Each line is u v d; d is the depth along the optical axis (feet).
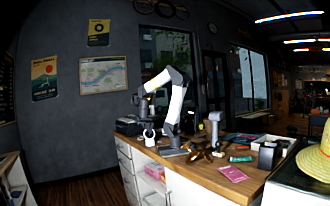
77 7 6.868
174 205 2.722
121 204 6.190
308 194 1.009
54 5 5.912
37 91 6.522
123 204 6.196
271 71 20.146
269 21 15.852
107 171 9.307
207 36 12.704
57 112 7.382
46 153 7.116
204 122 4.102
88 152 8.603
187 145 2.358
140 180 4.487
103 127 9.012
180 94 2.750
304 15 11.301
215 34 13.223
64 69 7.300
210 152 2.808
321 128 13.229
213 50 13.208
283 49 23.660
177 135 3.017
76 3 6.746
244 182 1.721
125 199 6.573
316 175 1.154
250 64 17.346
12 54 4.709
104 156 9.174
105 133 9.110
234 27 14.761
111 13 8.211
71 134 7.961
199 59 12.422
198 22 12.038
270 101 20.337
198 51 12.296
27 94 6.159
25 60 5.722
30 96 6.292
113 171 9.473
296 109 24.472
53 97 7.151
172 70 2.657
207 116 13.774
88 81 8.191
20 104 5.942
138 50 9.642
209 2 12.560
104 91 8.770
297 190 1.133
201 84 12.756
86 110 8.350
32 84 6.271
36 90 6.476
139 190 4.493
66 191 6.843
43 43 6.211
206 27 12.567
